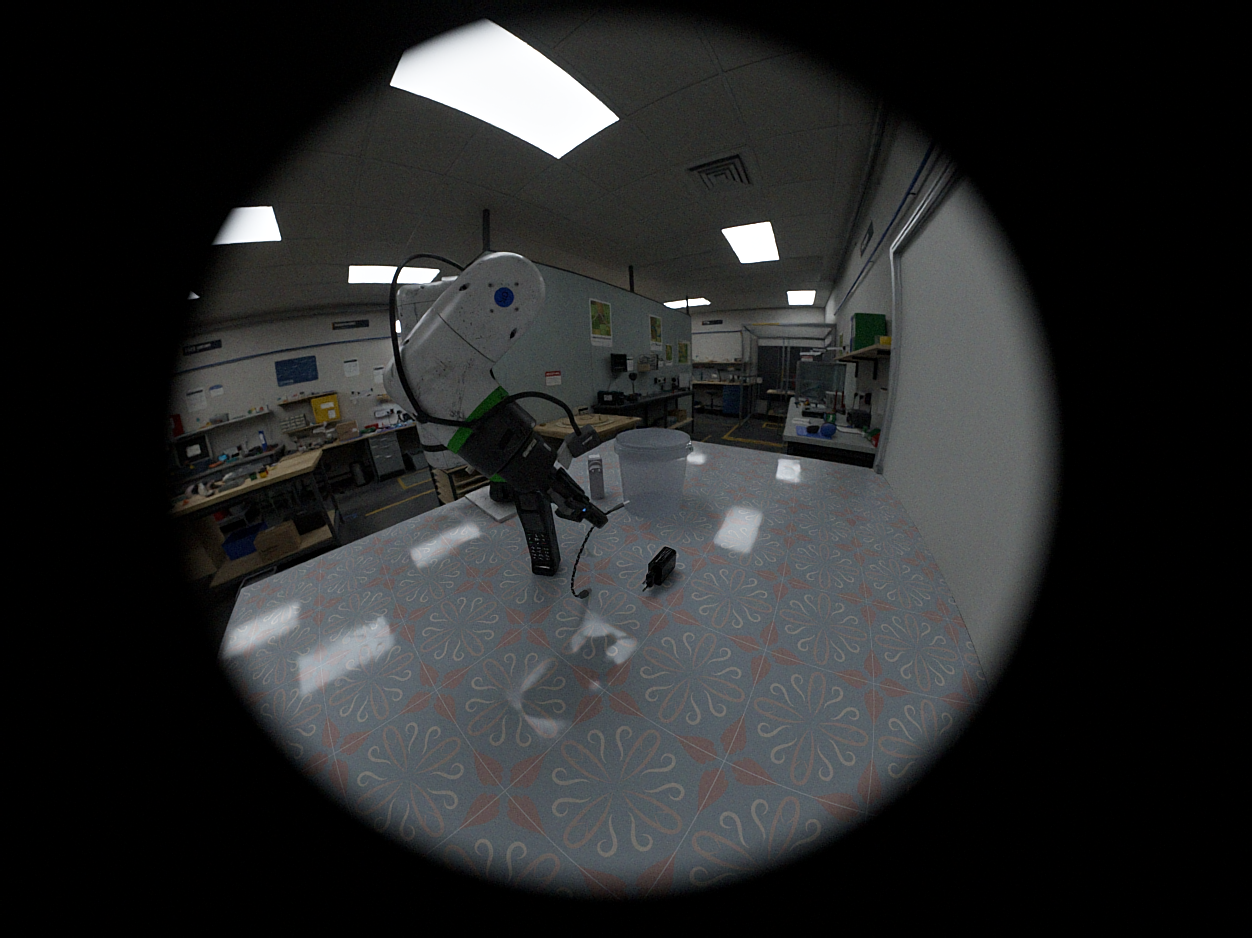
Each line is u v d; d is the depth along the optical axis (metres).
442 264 2.570
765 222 1.978
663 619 0.377
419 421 0.240
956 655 0.165
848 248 2.078
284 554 1.226
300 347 2.357
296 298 1.916
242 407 1.814
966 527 0.265
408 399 0.239
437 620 0.360
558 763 0.180
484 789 0.142
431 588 0.430
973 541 0.237
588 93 0.725
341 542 1.789
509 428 0.285
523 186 1.503
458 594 0.424
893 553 0.404
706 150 1.154
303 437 2.634
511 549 0.566
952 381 0.351
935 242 0.317
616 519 0.681
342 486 3.094
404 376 0.223
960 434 0.321
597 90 0.712
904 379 0.625
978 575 0.203
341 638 0.276
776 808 0.110
